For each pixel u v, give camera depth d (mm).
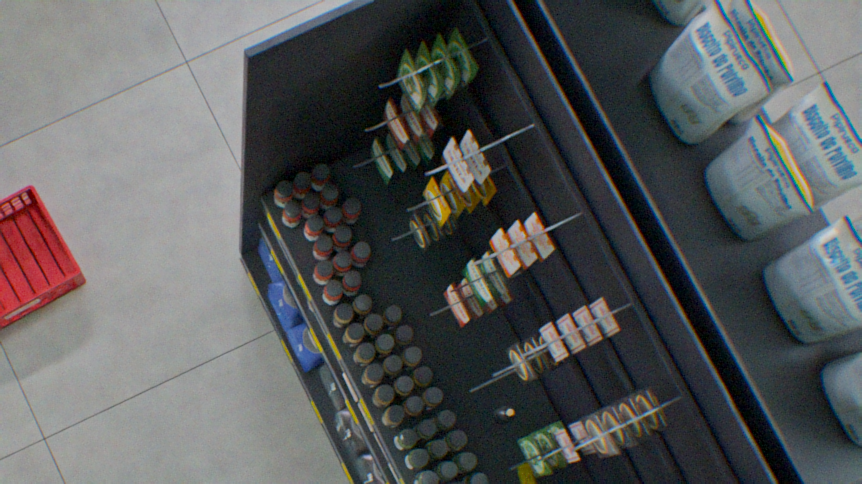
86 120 3804
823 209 3765
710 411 2159
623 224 2153
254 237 3479
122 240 3743
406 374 3012
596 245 2254
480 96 2534
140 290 3718
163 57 3838
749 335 2380
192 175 3776
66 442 3643
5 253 3725
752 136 2181
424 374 2906
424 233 2751
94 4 3866
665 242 2140
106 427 3650
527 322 2910
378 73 2593
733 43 2192
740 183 2274
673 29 2481
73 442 3643
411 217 2793
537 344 2458
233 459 3636
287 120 2611
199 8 3865
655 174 2432
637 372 2399
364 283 3049
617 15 2486
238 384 3672
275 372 3678
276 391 3669
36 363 3681
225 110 3811
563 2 2490
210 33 3851
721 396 2090
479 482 2865
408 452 2981
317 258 3030
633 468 2650
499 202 2716
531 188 2494
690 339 2105
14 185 3770
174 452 3639
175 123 3803
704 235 2412
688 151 2440
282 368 3680
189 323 3702
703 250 2407
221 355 3688
